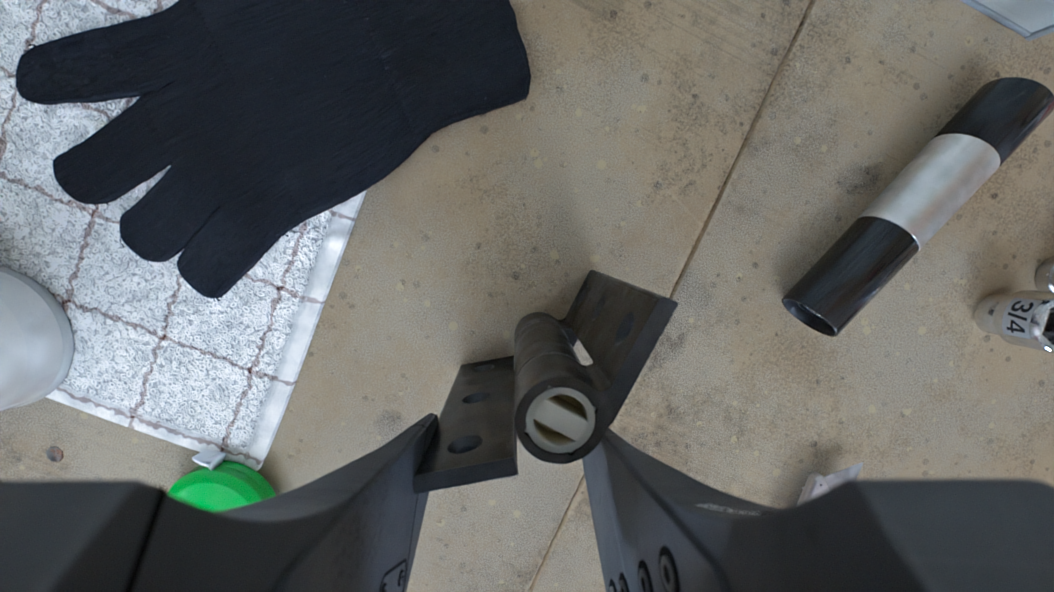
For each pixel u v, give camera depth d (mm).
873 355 221
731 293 212
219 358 200
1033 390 228
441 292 205
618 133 198
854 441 227
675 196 204
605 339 133
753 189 205
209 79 179
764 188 206
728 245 209
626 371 110
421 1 179
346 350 206
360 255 200
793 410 223
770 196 206
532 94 194
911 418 227
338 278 201
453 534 223
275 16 177
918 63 201
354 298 203
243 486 197
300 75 181
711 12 193
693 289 211
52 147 183
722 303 213
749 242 209
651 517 79
